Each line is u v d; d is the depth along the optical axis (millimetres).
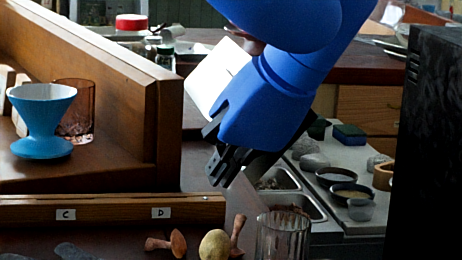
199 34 2835
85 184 1303
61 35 1709
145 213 1205
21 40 1995
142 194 1229
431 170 1247
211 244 1066
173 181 1377
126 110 1397
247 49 2527
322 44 805
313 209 1763
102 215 1193
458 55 1154
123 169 1327
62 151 1328
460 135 1154
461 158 1152
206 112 1962
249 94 927
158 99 1321
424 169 1271
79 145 1426
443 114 1204
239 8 748
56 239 1148
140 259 1103
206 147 1596
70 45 1644
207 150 1578
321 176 1879
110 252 1118
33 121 1308
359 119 2504
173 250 1098
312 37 790
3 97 1570
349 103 2481
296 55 891
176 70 2342
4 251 1099
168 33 2649
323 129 2194
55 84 1379
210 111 980
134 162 1355
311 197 1802
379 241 1661
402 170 1352
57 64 1736
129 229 1197
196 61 2385
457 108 1161
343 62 2509
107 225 1199
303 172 1945
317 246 1638
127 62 1429
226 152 993
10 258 1053
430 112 1247
